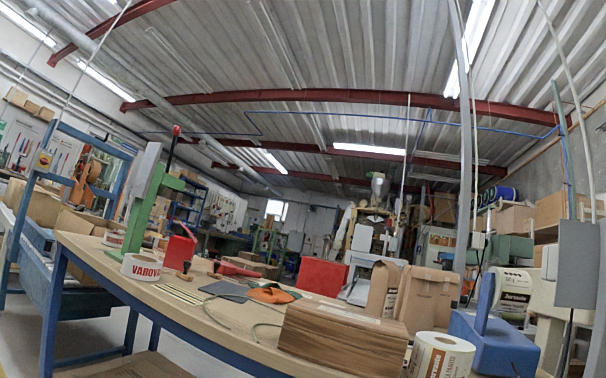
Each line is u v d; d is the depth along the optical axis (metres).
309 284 1.314
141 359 1.013
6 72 2.844
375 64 2.955
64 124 1.140
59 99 3.996
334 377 0.337
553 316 0.410
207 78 4.129
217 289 0.696
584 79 1.748
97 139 1.367
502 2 1.516
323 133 5.260
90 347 1.191
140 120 6.234
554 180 2.642
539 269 0.521
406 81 3.031
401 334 0.338
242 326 0.468
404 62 2.765
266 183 9.367
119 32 3.103
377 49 2.696
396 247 2.059
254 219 11.189
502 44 1.960
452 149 4.428
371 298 0.727
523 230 2.752
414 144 4.707
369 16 2.243
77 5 2.496
